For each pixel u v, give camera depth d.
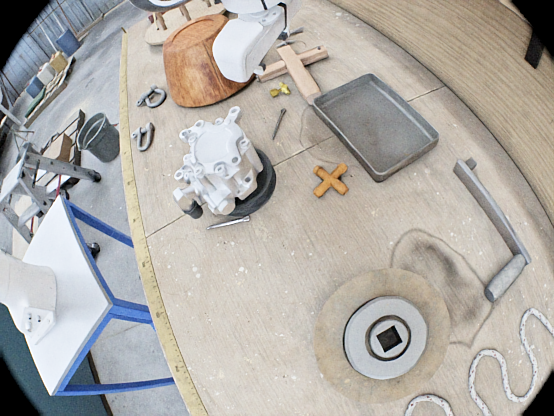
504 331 0.310
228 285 0.444
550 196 0.327
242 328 0.413
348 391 0.221
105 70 2.749
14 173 1.136
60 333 0.439
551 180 0.312
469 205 0.402
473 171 0.421
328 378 0.230
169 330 0.433
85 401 1.041
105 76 2.664
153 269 0.484
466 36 0.350
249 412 0.357
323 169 0.471
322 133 0.514
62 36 3.305
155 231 0.515
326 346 0.242
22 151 2.245
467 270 0.367
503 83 0.333
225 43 0.326
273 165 0.511
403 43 0.552
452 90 0.492
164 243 0.499
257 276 0.440
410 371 0.214
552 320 0.279
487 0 0.240
